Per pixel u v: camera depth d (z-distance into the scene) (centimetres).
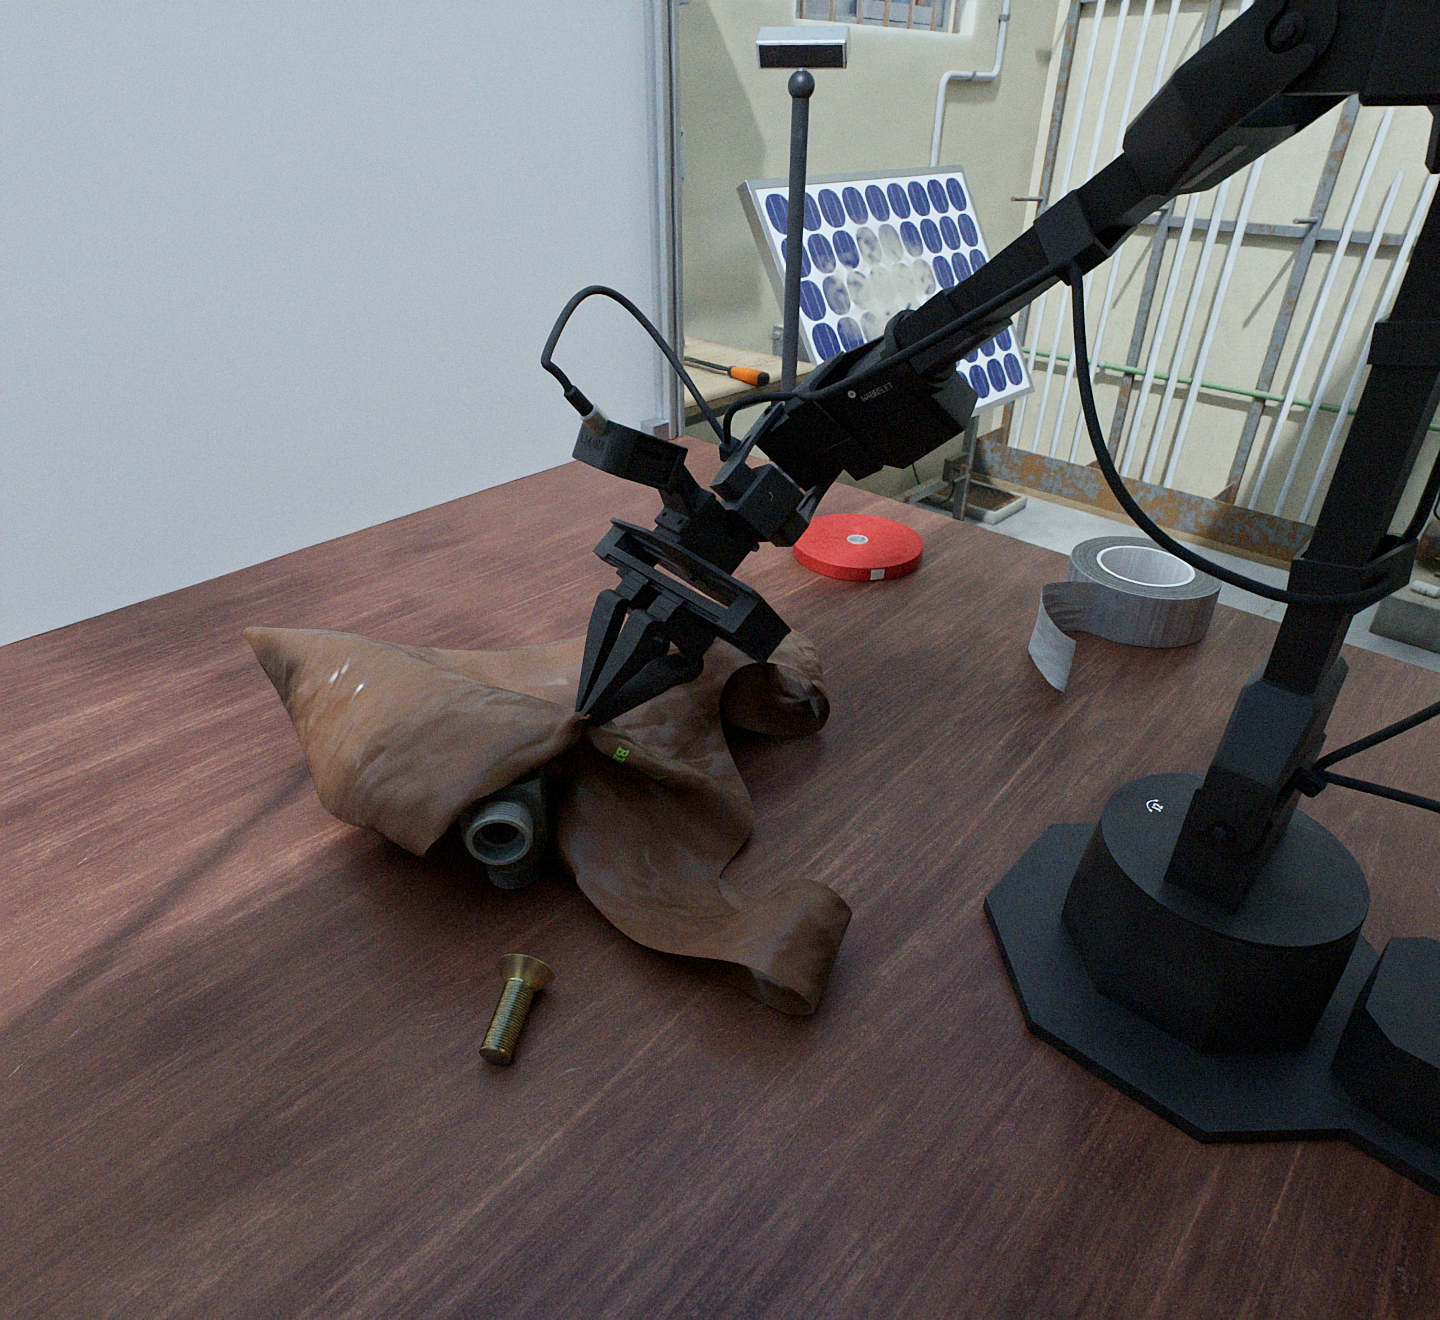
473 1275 36.7
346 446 95.0
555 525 100.7
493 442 108.2
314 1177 40.0
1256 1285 36.4
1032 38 282.0
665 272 114.5
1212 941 41.7
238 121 77.4
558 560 93.2
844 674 75.0
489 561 93.0
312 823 59.6
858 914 53.1
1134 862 45.1
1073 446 325.4
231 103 76.6
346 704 55.3
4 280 70.0
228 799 61.6
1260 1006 42.5
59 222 71.1
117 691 72.7
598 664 53.0
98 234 73.2
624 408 121.4
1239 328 284.0
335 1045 45.6
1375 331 32.2
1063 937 50.4
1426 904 53.7
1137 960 44.7
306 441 91.7
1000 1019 47.0
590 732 53.1
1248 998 42.2
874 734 68.0
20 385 73.0
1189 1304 35.9
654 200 111.3
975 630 81.2
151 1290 36.3
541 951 50.7
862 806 61.1
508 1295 36.1
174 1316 35.5
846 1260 37.2
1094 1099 43.2
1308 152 255.9
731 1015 47.2
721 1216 38.7
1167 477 305.5
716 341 230.9
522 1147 41.2
